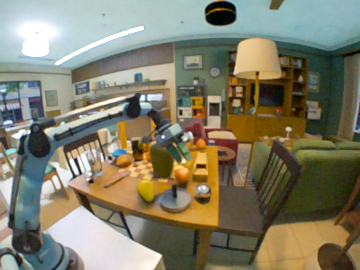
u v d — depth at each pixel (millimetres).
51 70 3427
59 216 984
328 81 2379
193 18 2185
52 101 3698
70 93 4465
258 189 865
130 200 480
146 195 468
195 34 2932
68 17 1446
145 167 751
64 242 316
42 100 3340
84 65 4064
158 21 2259
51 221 890
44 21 1256
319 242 616
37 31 1407
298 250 634
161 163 612
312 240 662
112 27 2216
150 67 3560
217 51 3031
